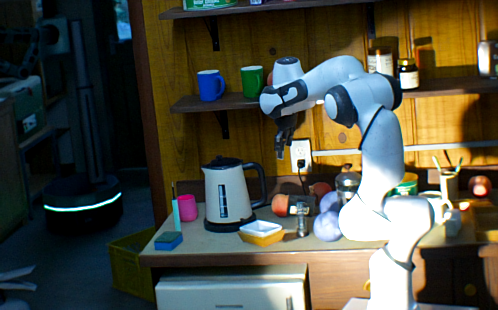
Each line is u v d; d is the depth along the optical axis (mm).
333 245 2951
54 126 7100
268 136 3456
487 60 3143
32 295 5240
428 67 3284
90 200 6151
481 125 3287
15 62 7173
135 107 7552
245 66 3422
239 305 3012
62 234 6236
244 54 3414
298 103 2898
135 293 5076
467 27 3228
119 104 7572
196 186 3531
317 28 3339
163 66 3488
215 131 3495
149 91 3503
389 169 2491
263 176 3219
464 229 2948
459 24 3232
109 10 7433
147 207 6617
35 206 6934
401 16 3269
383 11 3278
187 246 3093
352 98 2513
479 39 3228
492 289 2845
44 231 6337
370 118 2490
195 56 3454
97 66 7545
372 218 2530
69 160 7723
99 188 6246
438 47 3263
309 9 3336
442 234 2930
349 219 2549
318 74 2688
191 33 3442
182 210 3322
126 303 4994
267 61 3401
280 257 2946
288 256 2940
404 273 2562
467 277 2854
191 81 3477
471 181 3201
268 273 3055
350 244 2942
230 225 3180
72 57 6205
